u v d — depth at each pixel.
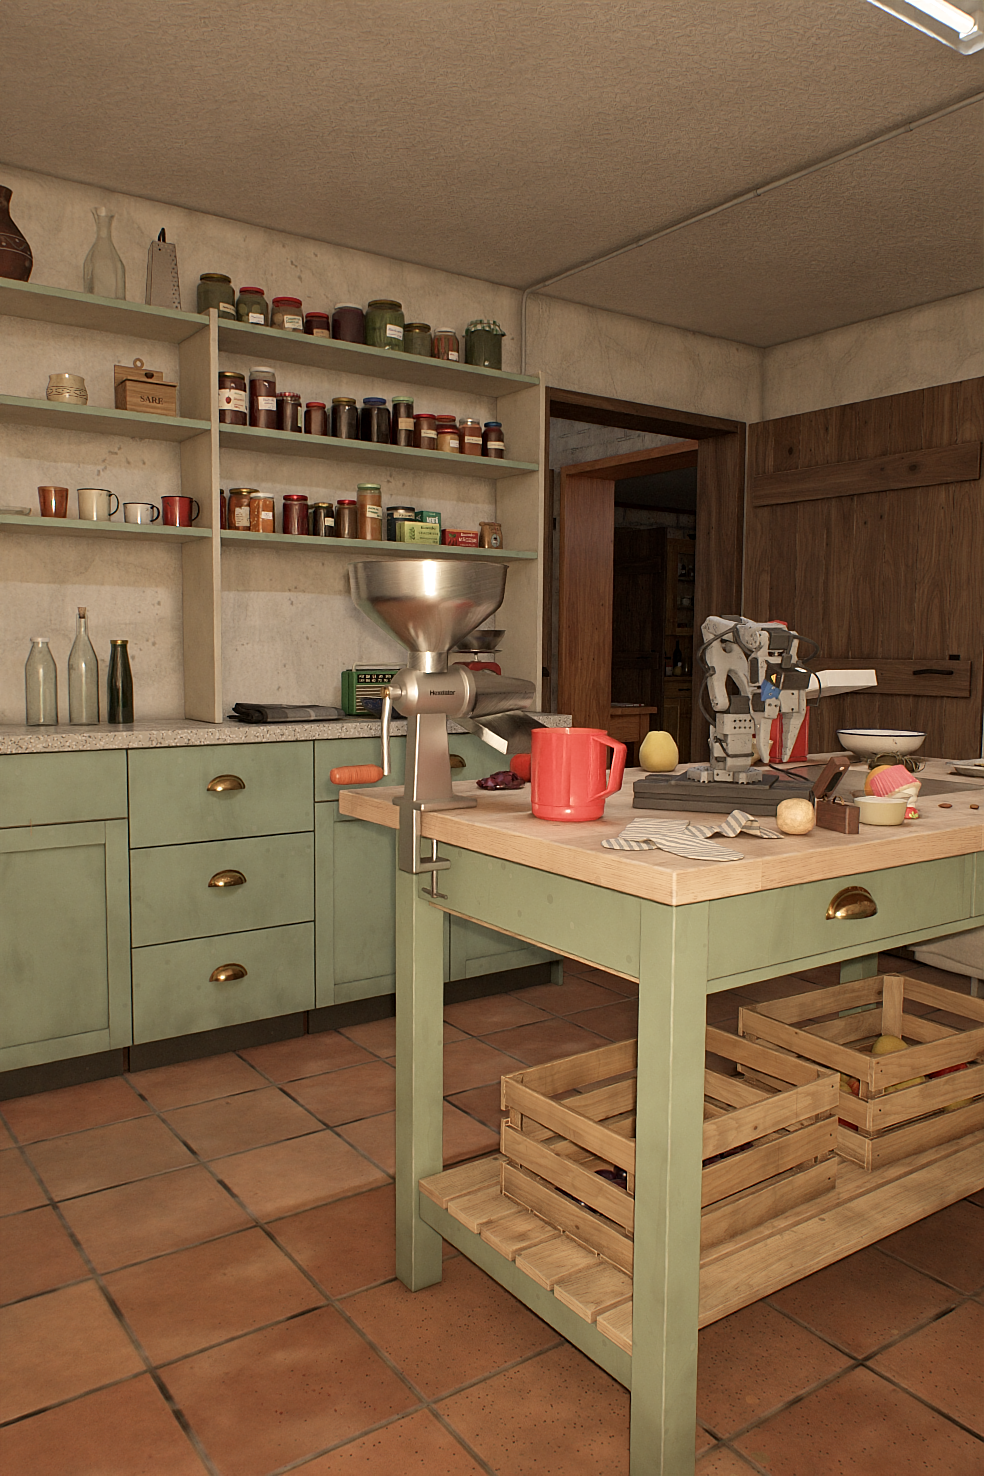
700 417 4.225
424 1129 1.846
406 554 3.418
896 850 1.433
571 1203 1.658
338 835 3.034
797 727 1.484
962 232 3.170
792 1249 1.639
